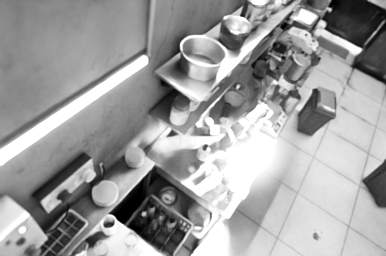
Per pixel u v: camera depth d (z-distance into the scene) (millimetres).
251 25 1598
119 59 980
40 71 713
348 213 2944
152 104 1475
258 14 1545
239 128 1667
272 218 2722
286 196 2905
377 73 4533
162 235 2130
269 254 2504
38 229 950
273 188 2930
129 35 948
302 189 3001
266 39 2090
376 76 4625
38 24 630
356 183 3211
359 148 3565
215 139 2061
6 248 846
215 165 1861
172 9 1088
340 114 3889
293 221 2751
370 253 2723
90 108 1003
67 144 1011
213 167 1843
